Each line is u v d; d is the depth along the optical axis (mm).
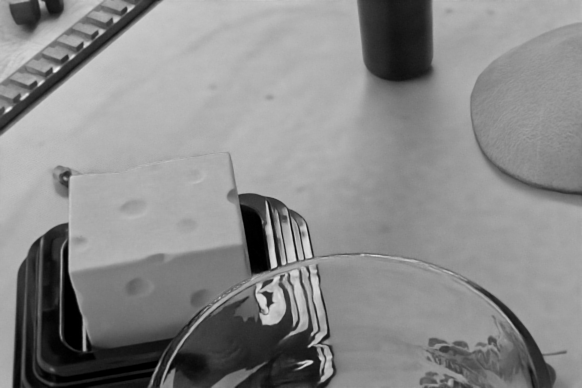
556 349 482
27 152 603
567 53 570
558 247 521
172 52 651
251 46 648
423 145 577
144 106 620
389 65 602
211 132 600
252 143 591
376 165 570
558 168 541
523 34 631
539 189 548
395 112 596
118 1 736
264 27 659
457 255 524
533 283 508
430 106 597
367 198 555
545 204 540
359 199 555
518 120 556
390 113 596
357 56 632
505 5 650
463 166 564
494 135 561
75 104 627
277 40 649
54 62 697
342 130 591
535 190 547
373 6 582
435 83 609
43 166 594
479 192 550
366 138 585
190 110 614
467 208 544
